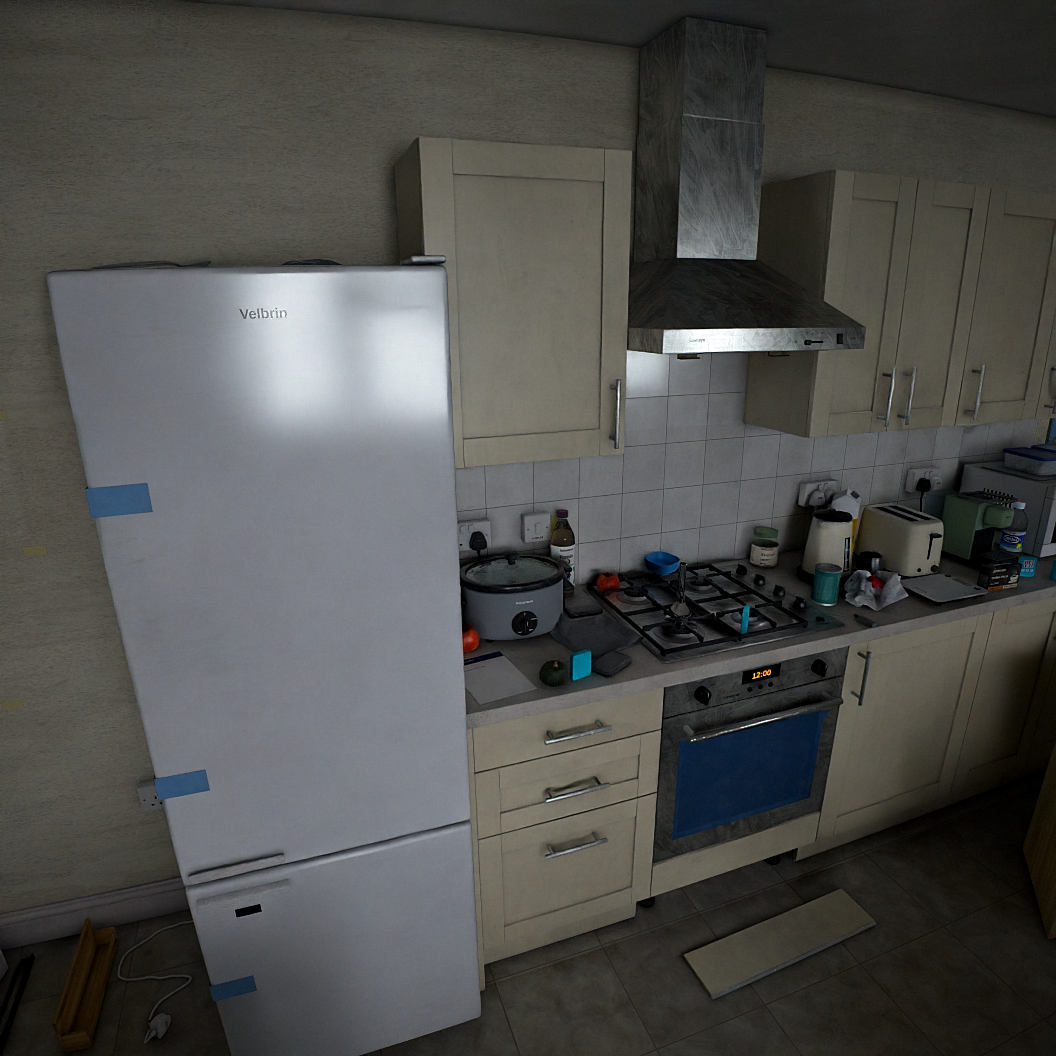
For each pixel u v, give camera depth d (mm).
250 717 1234
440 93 1652
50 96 1392
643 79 1776
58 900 1929
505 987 1819
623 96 1801
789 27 1622
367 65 1581
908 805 2230
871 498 2526
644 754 1748
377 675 1295
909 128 2125
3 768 1769
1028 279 2075
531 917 1796
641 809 1804
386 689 1310
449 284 1491
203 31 1451
